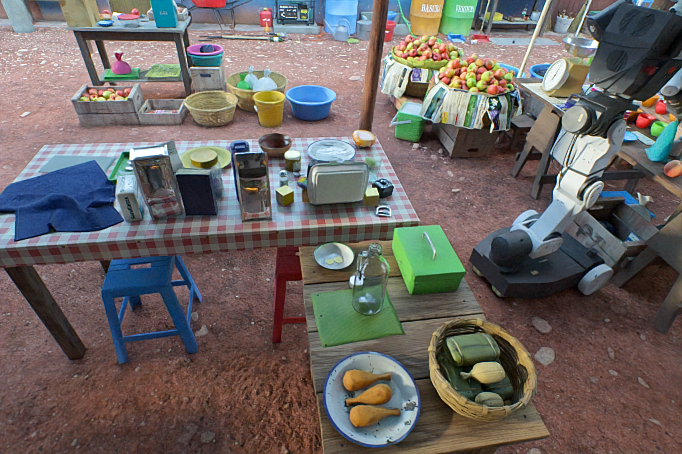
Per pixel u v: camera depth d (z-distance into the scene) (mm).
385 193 1566
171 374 1728
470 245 2511
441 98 3137
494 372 901
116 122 3482
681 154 2117
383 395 900
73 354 1728
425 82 3580
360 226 1449
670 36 1419
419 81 3619
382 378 952
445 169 3235
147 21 3587
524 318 2079
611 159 3234
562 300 2192
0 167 2906
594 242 2412
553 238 2086
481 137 3307
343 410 903
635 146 2165
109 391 1657
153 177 1262
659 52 1449
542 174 2861
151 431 1543
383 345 1048
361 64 5280
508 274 2083
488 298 2171
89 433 1528
